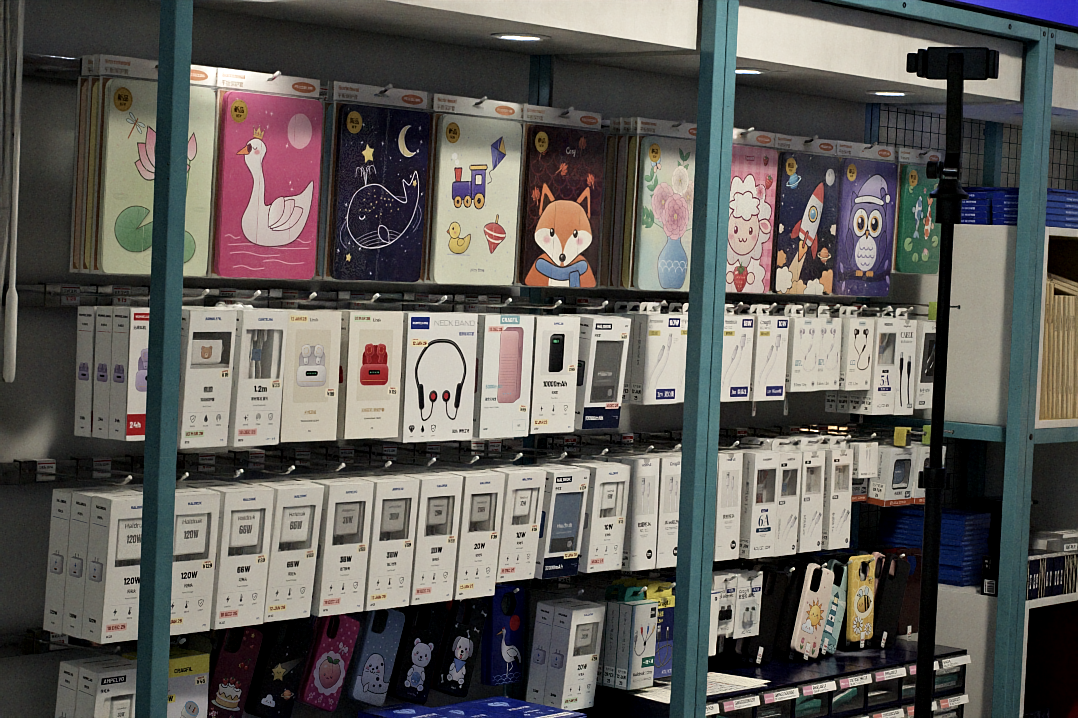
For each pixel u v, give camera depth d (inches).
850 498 172.24
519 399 142.23
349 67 142.76
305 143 130.48
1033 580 180.84
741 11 149.53
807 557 174.30
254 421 125.54
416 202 137.65
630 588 153.74
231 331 123.66
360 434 132.15
